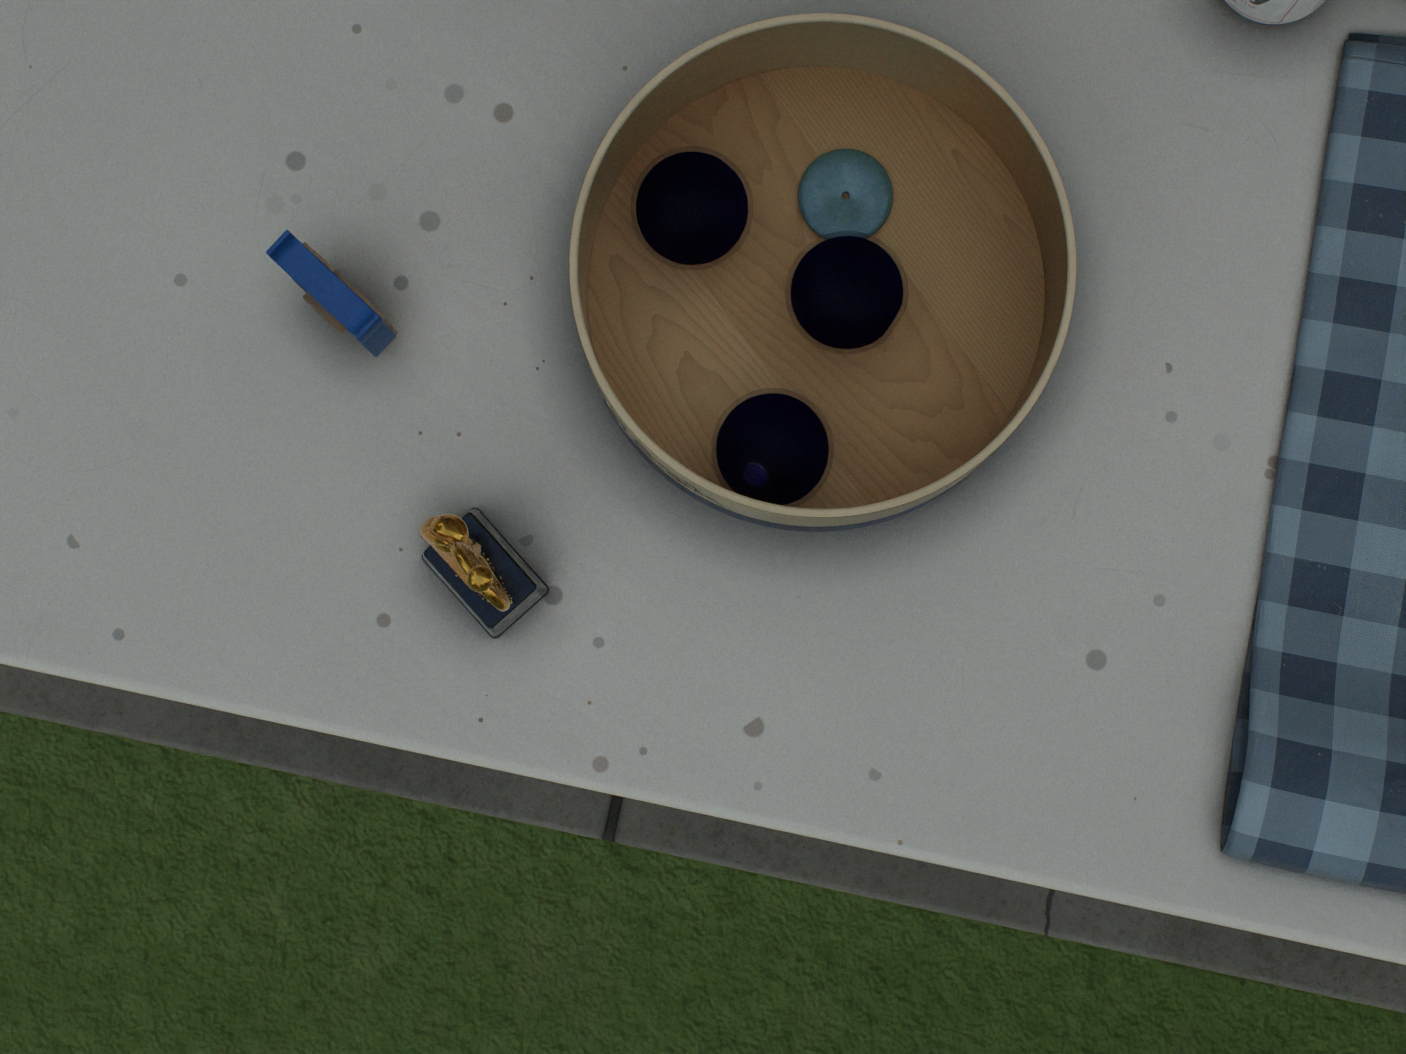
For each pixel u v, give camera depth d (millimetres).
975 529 1431
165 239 1445
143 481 1437
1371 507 1424
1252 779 1391
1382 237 1433
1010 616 1428
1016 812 1422
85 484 1437
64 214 1446
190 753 2238
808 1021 2220
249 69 1450
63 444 1438
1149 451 1433
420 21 1451
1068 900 2153
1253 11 1418
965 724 1425
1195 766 1422
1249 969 2148
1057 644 1427
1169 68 1446
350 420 1438
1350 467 1426
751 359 1427
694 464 1424
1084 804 1422
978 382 1425
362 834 2233
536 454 1436
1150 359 1436
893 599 1429
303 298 1390
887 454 1423
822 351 1427
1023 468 1433
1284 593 1423
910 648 1428
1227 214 1441
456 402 1438
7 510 1436
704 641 1429
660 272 1430
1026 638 1427
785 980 2222
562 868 2230
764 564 1431
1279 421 1434
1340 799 1389
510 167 1446
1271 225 1440
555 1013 2222
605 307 1429
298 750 2166
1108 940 2151
